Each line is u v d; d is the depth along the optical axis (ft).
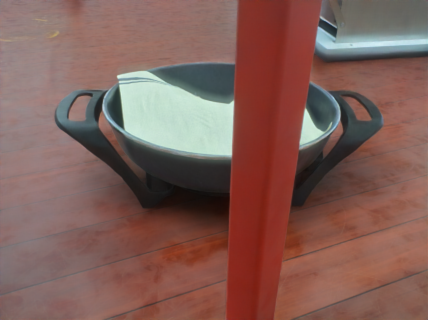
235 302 1.154
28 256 2.053
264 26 0.822
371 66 4.192
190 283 1.948
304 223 2.303
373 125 2.331
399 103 3.540
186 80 2.887
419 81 3.921
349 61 4.286
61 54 4.179
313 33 0.862
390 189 2.578
